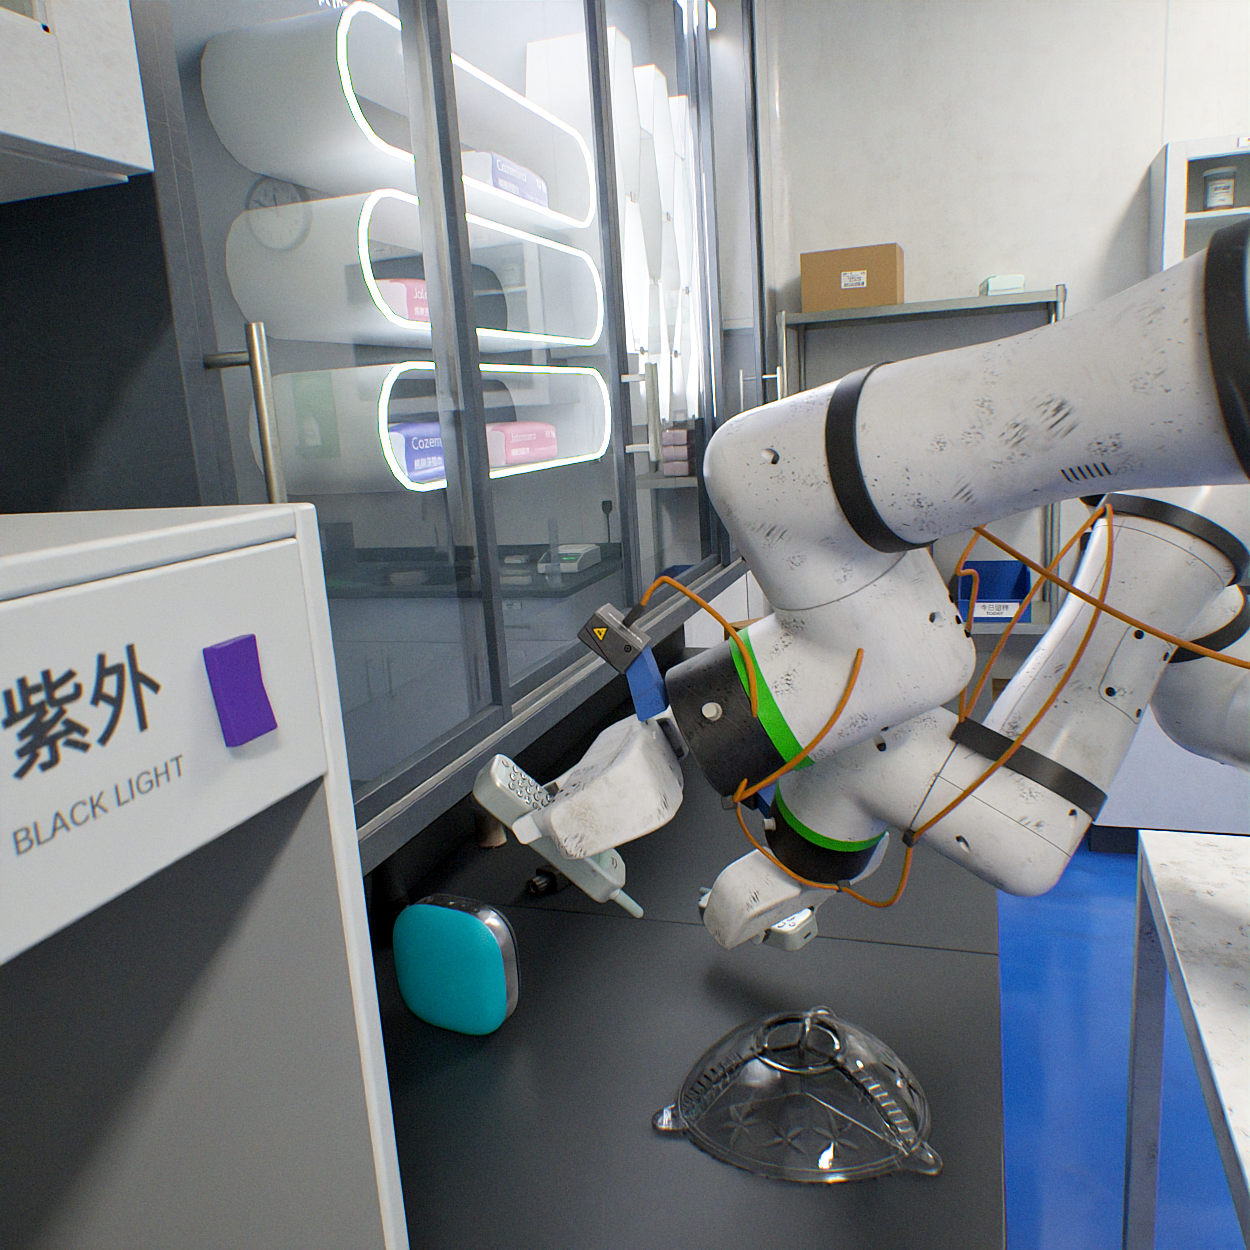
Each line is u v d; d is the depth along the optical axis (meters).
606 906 1.240
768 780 0.681
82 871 0.310
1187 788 3.021
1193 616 0.796
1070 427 0.486
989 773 0.737
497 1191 0.796
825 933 1.145
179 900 0.470
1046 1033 2.330
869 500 0.561
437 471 1.128
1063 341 0.490
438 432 1.131
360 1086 0.460
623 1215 0.764
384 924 1.174
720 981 1.064
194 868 0.463
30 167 0.500
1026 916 2.845
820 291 3.436
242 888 0.456
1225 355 0.422
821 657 0.656
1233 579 0.830
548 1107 0.888
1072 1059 2.235
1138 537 0.795
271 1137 0.484
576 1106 0.887
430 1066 0.955
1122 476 0.490
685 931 1.169
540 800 0.760
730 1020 0.995
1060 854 0.776
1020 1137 2.015
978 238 3.492
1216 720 1.081
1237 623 1.054
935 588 0.650
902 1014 0.987
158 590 0.338
